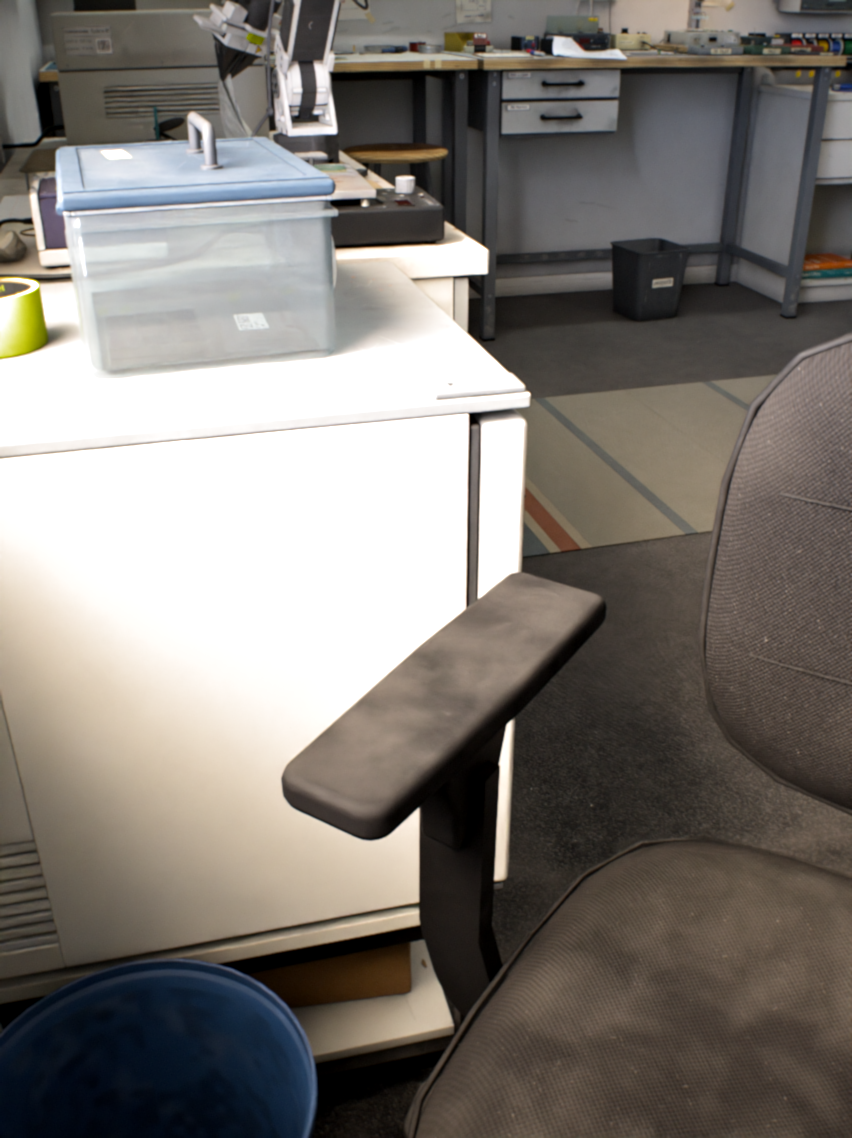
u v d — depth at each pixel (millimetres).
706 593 873
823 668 825
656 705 1786
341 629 859
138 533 779
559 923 806
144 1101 991
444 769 622
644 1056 682
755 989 733
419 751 624
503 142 3931
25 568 770
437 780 619
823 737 845
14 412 776
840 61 3462
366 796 589
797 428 782
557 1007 719
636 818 1542
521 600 778
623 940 769
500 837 1006
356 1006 1168
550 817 1546
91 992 926
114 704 839
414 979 1200
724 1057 685
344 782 600
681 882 819
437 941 811
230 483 779
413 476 812
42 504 751
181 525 784
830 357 768
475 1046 709
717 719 907
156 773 878
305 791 599
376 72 3649
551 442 2818
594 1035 696
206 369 860
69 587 785
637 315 3839
